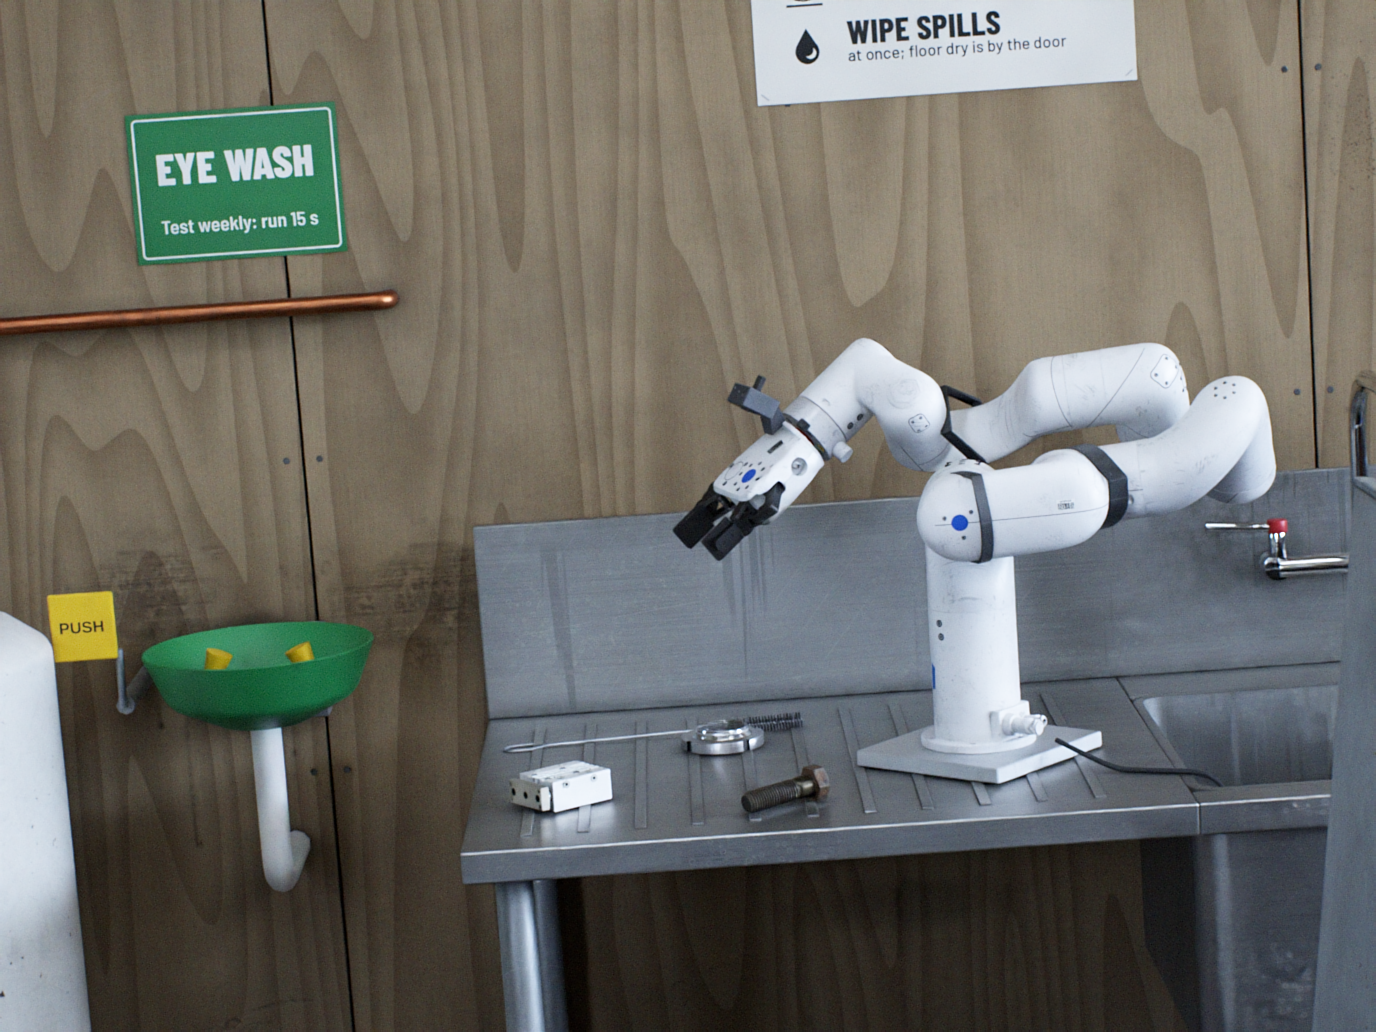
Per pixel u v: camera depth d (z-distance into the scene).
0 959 3.754
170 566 4.119
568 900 4.190
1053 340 4.078
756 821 3.535
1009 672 3.693
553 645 4.092
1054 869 4.186
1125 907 4.194
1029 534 3.574
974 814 3.502
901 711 4.000
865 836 3.488
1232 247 4.060
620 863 3.492
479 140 4.036
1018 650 4.095
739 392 3.755
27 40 4.015
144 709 4.148
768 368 4.082
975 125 4.035
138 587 4.123
